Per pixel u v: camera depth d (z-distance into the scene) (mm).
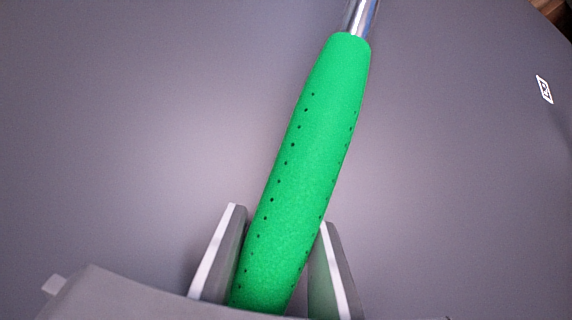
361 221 142
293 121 100
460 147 171
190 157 134
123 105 133
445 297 139
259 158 141
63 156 117
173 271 117
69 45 134
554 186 195
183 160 133
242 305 83
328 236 95
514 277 154
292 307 123
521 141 194
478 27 229
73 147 120
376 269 137
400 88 173
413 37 192
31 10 133
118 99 133
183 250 121
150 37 147
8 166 105
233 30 159
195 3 161
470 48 210
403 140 161
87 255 108
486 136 182
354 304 61
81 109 126
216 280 59
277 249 85
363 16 107
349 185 146
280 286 85
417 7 208
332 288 67
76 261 105
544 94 236
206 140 138
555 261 171
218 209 130
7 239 94
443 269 144
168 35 150
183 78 144
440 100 179
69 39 135
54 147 117
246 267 88
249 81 151
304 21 172
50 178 112
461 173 166
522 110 208
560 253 176
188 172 132
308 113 95
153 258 116
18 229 98
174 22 153
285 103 152
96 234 112
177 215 125
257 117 147
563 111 246
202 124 140
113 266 110
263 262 85
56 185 112
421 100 174
